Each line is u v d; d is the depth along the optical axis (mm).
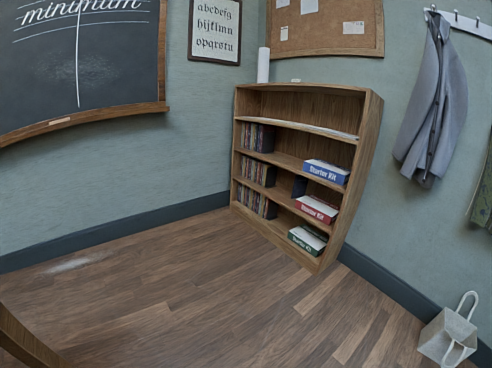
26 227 933
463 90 295
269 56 1227
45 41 529
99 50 765
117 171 1214
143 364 655
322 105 1043
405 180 765
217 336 815
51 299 835
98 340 708
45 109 745
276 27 1064
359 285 1048
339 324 831
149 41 898
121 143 1147
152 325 836
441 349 442
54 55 616
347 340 742
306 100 1126
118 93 973
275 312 932
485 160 330
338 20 696
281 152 1463
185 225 1610
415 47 439
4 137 624
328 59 896
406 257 825
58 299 850
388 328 743
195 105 1311
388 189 866
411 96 538
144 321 850
